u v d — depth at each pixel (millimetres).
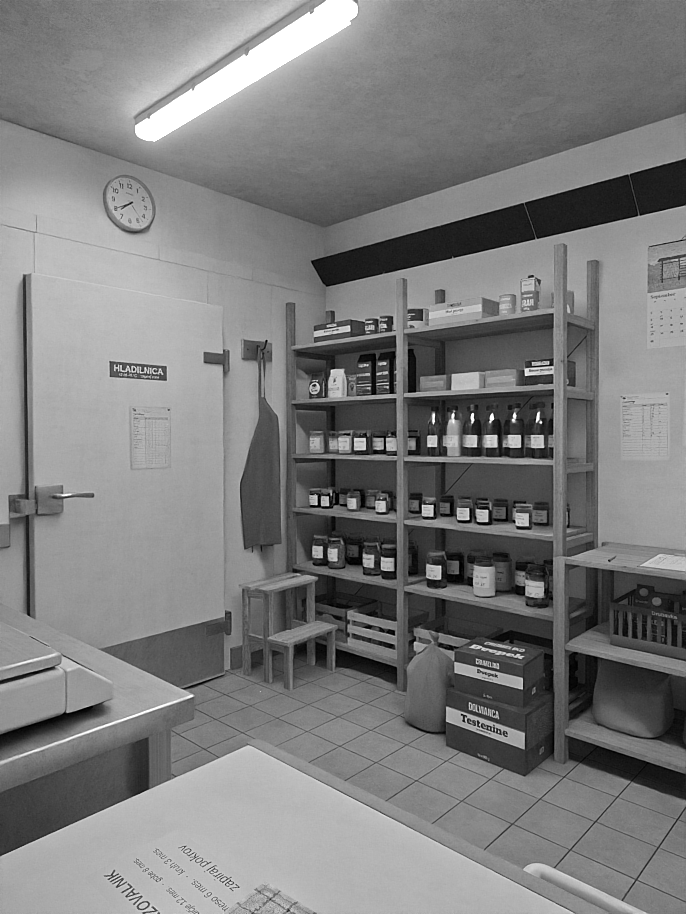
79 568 2878
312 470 4047
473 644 2743
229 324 3565
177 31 2125
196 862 682
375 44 2200
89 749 878
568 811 2220
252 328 3684
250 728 2860
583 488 2995
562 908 614
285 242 3875
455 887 643
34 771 825
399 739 2752
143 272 3178
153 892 637
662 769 2497
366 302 3888
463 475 3440
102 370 2947
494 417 3307
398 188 3479
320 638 3688
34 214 2795
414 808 2241
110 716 925
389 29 2119
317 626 3550
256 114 2675
